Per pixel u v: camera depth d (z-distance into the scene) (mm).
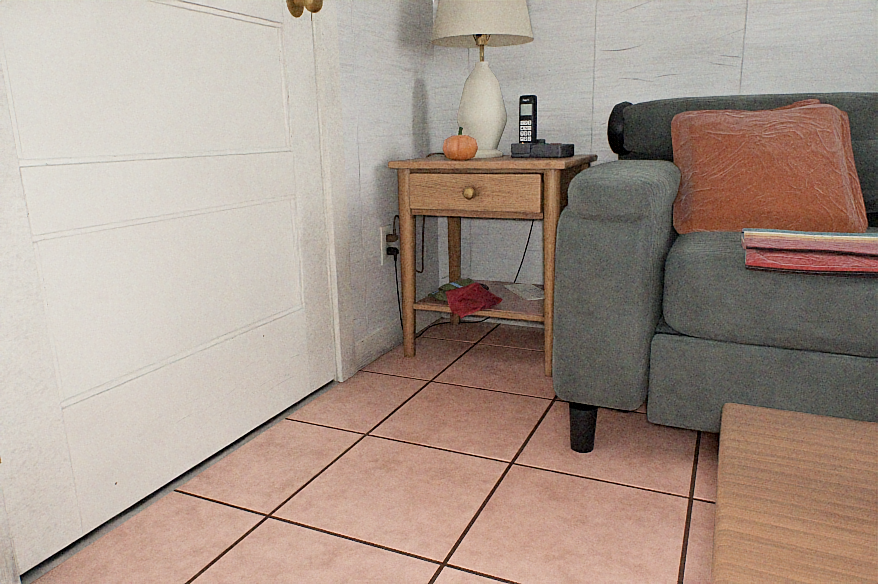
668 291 1218
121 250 1116
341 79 1662
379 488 1228
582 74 1967
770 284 1104
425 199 1778
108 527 1117
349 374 1783
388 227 1942
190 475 1284
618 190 1166
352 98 1716
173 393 1234
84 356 1068
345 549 1050
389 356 1949
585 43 1943
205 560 1030
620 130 1686
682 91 1864
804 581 330
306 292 1601
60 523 1039
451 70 2133
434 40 1922
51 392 1007
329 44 1573
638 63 1895
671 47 1850
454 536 1077
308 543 1067
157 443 1208
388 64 1876
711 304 1153
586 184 1197
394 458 1339
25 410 971
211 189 1282
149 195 1147
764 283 1107
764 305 1116
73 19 1003
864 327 1061
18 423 963
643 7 1856
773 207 1358
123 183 1096
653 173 1271
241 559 1030
